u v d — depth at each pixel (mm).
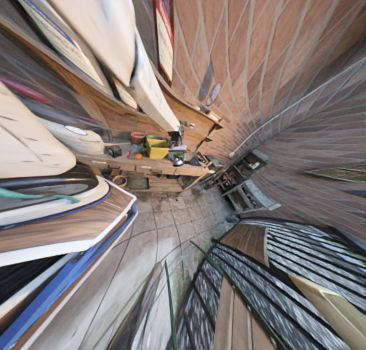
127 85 149
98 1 124
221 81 602
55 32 379
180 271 752
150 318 636
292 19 589
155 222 957
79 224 275
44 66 426
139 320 586
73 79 471
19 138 144
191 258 827
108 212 311
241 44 552
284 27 591
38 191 192
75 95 497
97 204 316
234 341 449
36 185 181
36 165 167
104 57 132
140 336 613
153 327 634
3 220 220
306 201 1159
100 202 324
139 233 775
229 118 876
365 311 578
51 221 273
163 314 657
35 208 222
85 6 122
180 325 606
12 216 216
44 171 179
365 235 1050
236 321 471
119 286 626
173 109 673
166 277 650
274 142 1409
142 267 677
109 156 499
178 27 467
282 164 1296
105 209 314
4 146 144
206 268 850
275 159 1360
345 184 1070
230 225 1414
